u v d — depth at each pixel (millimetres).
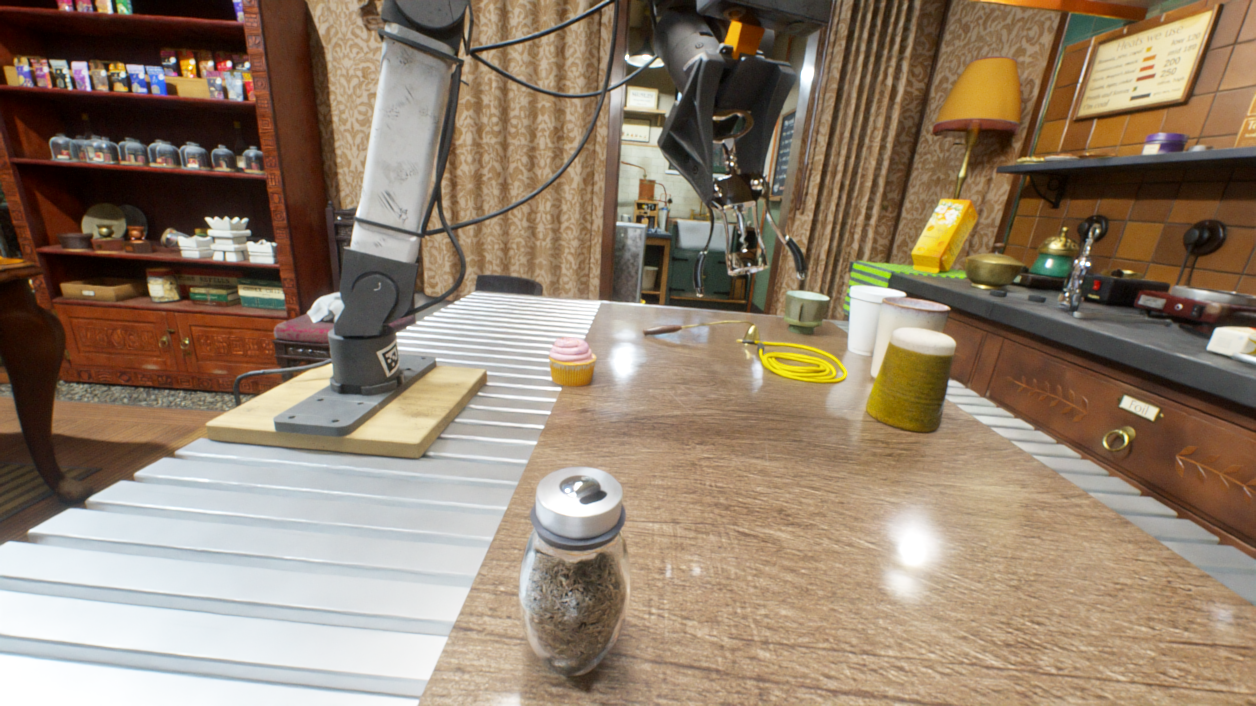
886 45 2085
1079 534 392
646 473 434
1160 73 1216
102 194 2330
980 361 1113
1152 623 305
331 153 2304
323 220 2348
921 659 269
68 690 218
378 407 471
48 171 2179
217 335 2256
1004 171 1551
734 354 805
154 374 2309
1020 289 1306
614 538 225
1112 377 812
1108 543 383
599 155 2321
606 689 239
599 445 476
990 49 1864
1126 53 1306
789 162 2463
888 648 274
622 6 2118
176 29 1943
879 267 1532
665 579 313
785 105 4353
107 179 2309
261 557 307
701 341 866
